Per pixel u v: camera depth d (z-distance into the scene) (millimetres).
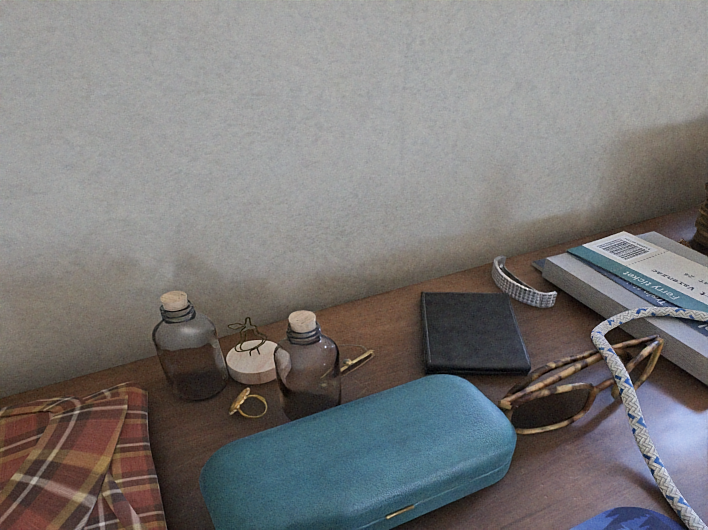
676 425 380
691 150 646
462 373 424
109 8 316
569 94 510
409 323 481
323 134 424
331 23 376
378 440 309
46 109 333
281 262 479
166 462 359
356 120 429
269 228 453
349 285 532
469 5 413
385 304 506
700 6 516
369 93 420
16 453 324
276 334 470
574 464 354
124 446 329
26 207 361
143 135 366
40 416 353
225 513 273
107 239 398
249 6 348
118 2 316
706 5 518
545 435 374
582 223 637
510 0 425
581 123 539
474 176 519
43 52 315
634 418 350
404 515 301
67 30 314
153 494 303
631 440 370
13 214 360
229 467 293
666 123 596
